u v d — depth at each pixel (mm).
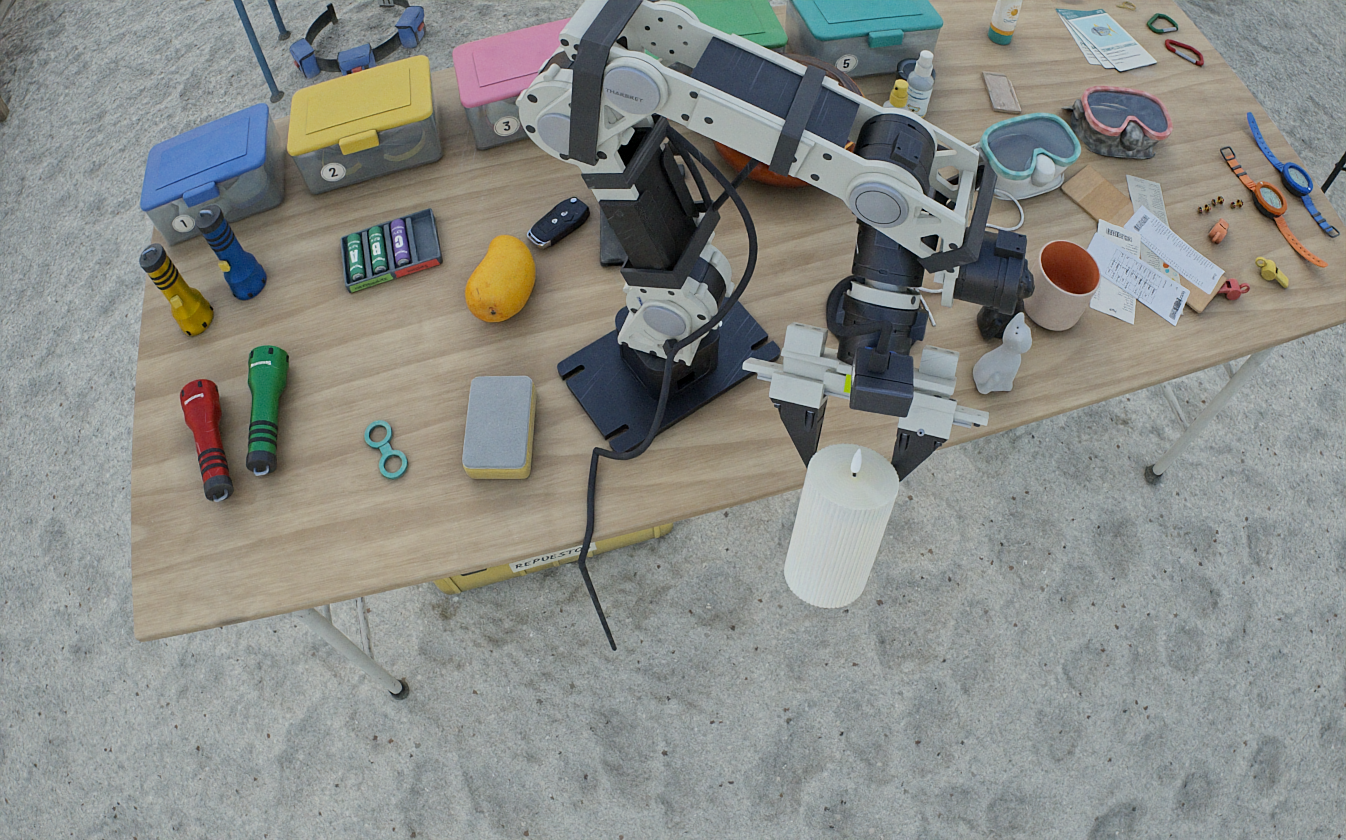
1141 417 1766
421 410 931
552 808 1411
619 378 937
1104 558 1620
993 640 1550
